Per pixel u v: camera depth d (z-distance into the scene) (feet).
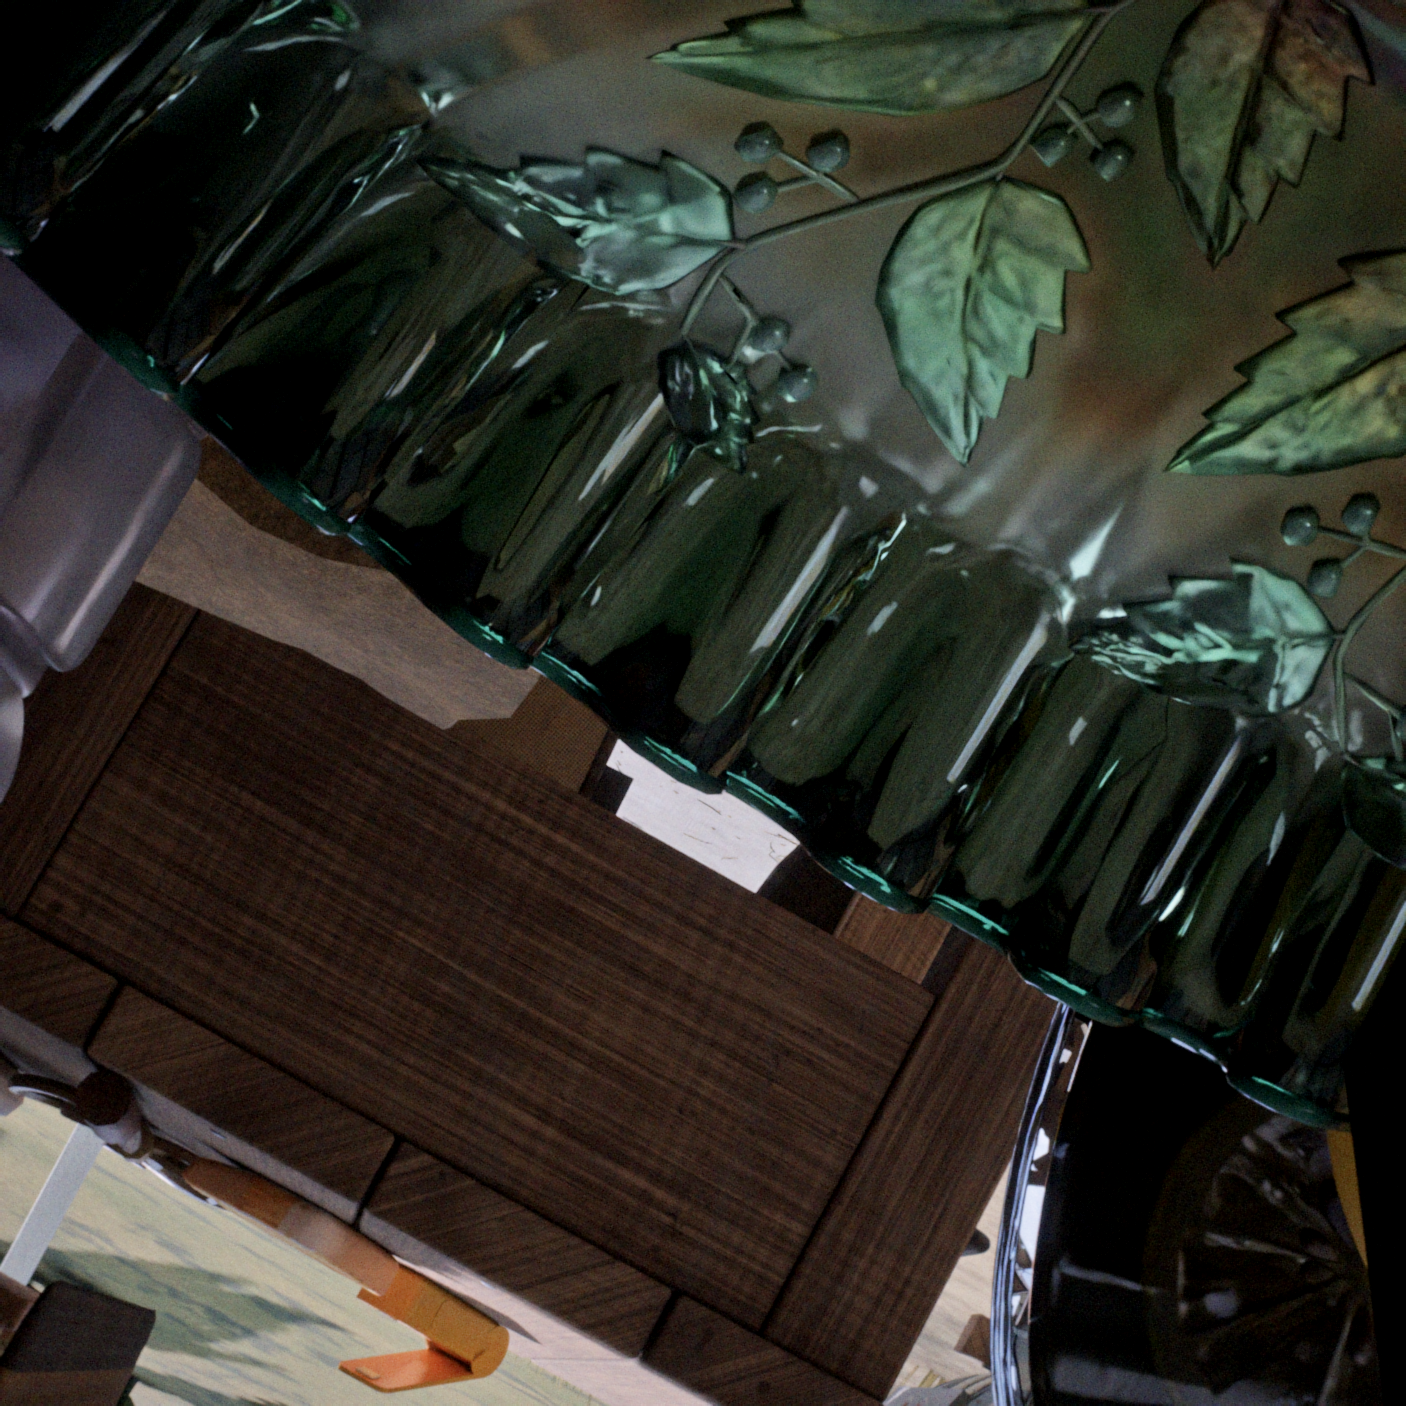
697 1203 4.907
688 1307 4.801
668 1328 4.792
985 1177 4.952
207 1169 5.534
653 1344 4.789
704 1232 4.900
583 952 4.959
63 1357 2.812
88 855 4.899
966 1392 16.844
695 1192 4.910
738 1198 4.916
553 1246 4.808
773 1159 4.933
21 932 4.804
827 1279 4.895
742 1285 4.891
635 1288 4.810
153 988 4.873
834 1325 4.883
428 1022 4.912
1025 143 0.798
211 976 4.886
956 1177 4.947
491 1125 4.893
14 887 4.864
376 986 4.913
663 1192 4.904
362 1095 4.879
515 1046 4.920
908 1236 4.921
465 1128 4.888
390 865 4.950
